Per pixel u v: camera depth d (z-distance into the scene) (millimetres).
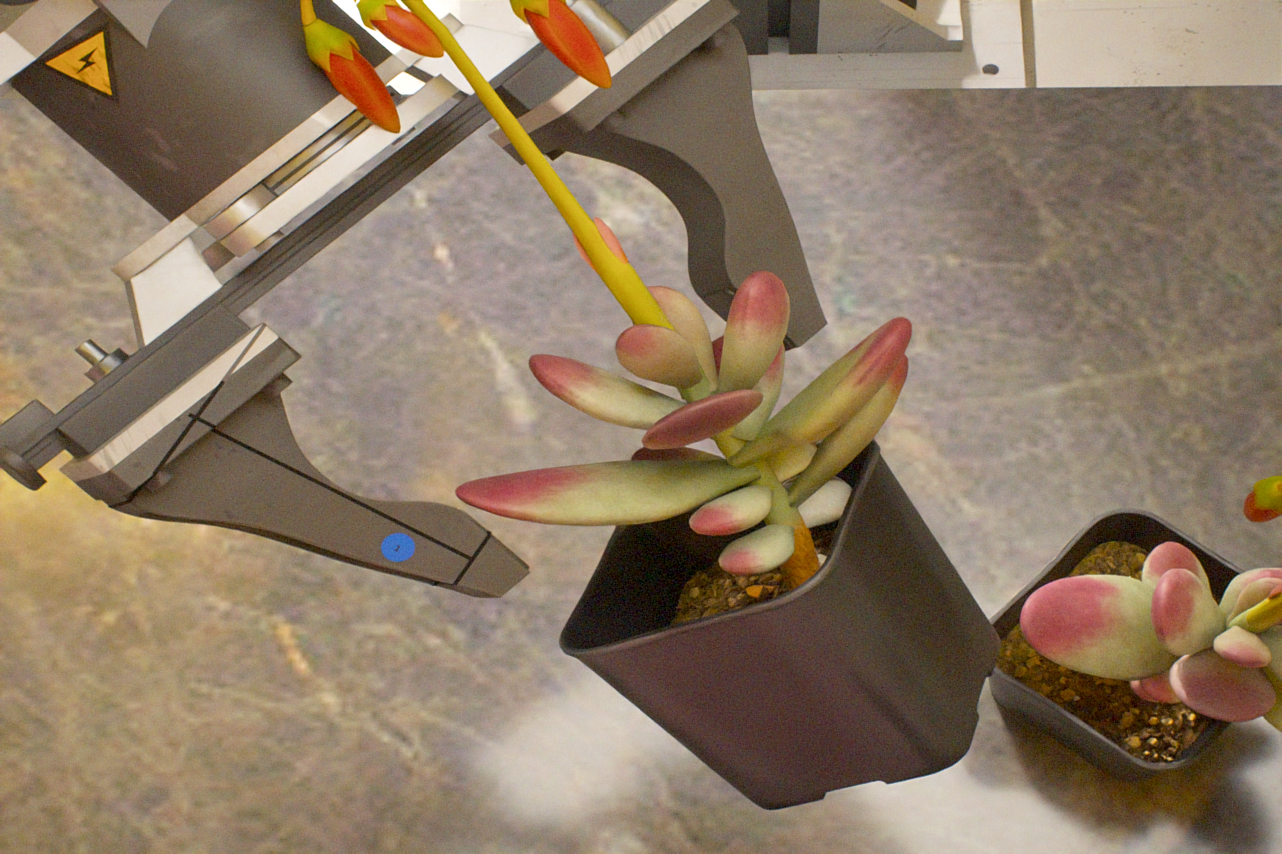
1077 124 842
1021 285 824
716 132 570
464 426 814
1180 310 819
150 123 532
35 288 835
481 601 795
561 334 823
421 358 822
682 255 831
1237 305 819
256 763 780
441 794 775
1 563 804
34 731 786
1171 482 800
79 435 533
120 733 785
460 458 810
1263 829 764
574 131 555
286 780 778
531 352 822
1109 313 820
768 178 574
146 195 549
